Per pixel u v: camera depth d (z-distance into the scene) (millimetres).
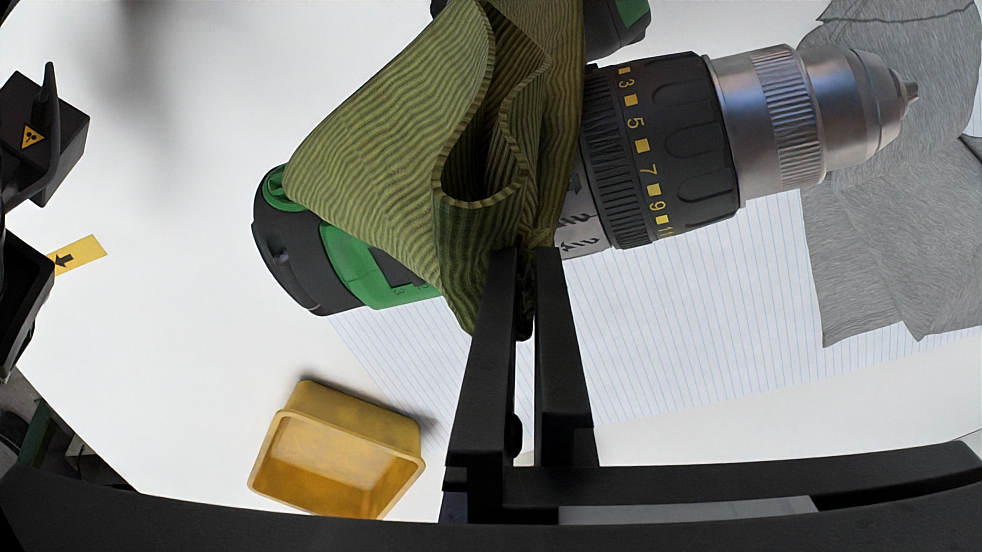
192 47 410
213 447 707
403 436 610
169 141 458
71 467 2269
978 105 390
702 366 568
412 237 155
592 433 82
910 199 436
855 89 182
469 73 154
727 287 511
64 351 628
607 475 63
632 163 191
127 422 698
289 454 693
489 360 77
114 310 578
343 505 698
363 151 170
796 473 62
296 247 218
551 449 65
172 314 573
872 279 493
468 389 69
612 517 56
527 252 138
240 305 559
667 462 661
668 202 195
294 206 218
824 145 187
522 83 141
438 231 122
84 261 540
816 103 183
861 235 457
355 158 171
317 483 699
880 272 477
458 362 583
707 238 483
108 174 479
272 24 399
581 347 562
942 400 587
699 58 197
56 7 384
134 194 490
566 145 162
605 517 56
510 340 84
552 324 89
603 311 534
